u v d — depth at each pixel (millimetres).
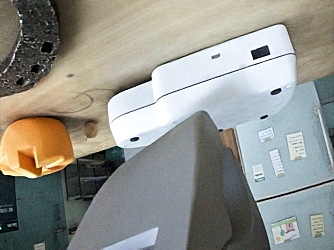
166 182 86
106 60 185
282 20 180
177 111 204
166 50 192
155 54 194
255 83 185
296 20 183
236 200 118
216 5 151
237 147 2159
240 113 237
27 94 201
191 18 160
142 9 141
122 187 113
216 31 180
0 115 224
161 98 208
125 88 241
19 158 222
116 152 3676
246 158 1365
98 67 192
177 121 216
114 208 103
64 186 2978
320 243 1141
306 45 231
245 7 158
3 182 1645
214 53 197
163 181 88
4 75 150
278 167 1286
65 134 264
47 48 143
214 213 74
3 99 196
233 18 168
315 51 249
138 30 160
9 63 142
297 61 268
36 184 2556
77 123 304
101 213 109
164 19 155
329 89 1352
